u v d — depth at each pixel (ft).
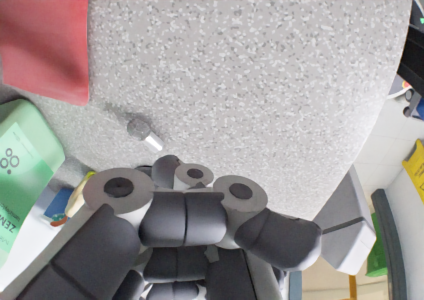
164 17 0.390
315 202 0.839
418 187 3.101
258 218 0.199
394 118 3.121
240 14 0.363
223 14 0.369
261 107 0.537
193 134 0.659
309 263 0.177
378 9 0.255
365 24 0.297
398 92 2.018
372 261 4.907
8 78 0.500
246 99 0.527
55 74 0.501
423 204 2.818
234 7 0.353
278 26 0.366
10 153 0.538
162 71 0.502
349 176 3.270
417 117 2.437
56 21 0.362
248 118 0.573
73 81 0.513
